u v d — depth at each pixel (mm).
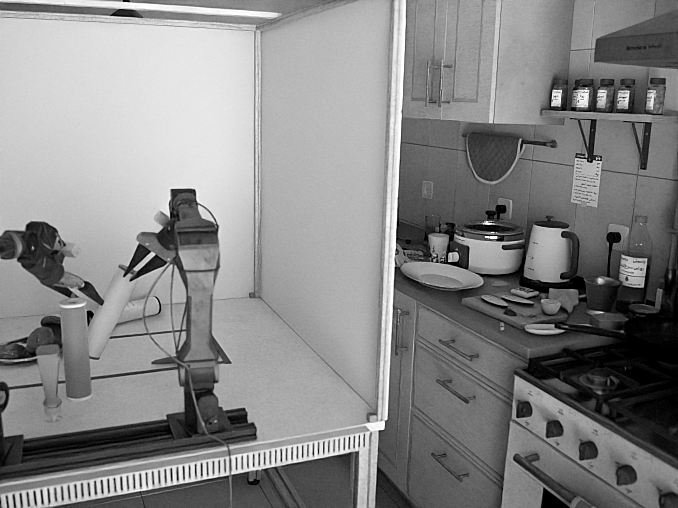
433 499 2218
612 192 2173
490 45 2183
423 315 2205
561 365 1722
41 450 1358
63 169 2177
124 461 1353
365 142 1578
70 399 1613
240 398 1663
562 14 2252
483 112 2243
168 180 2319
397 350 2307
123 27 2157
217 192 2396
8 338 2015
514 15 2173
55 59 2098
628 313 1942
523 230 2427
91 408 1580
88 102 2164
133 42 2179
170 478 1355
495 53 2175
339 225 1757
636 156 2073
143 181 2286
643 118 1881
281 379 1785
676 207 1903
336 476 2720
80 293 2281
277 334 2130
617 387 1590
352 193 1666
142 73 2211
